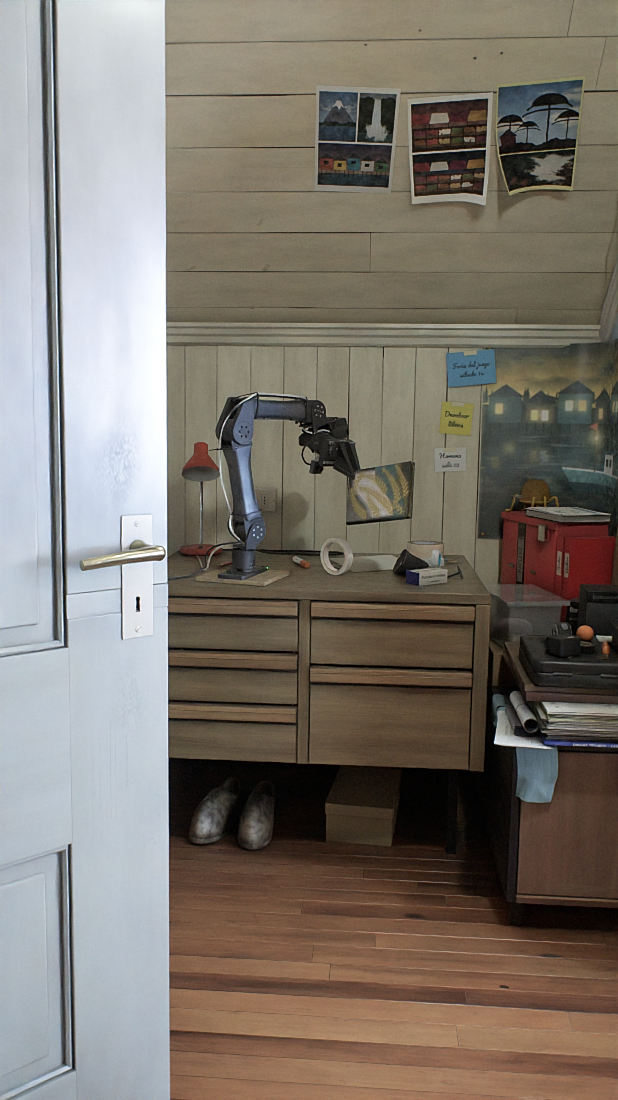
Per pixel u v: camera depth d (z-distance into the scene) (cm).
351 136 242.6
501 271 275.0
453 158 245.9
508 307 285.9
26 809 125.7
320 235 268.6
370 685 234.1
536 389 292.9
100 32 120.8
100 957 135.7
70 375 123.1
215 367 300.2
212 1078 164.8
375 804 257.4
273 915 219.7
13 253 117.3
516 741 202.0
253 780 302.5
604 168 245.9
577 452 291.7
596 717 196.6
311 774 308.4
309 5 216.5
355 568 262.5
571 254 268.7
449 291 282.3
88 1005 135.2
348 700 234.4
